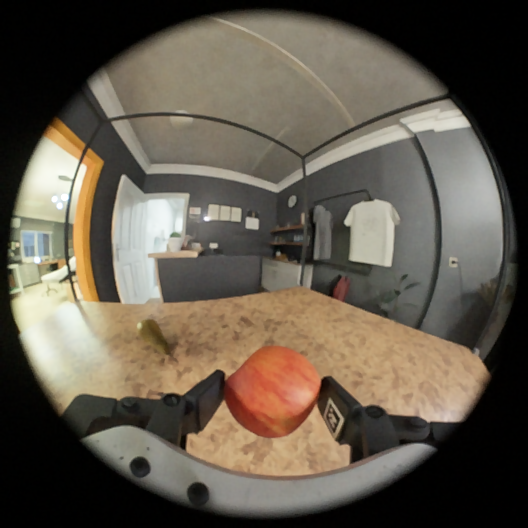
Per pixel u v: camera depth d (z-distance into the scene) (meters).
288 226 2.113
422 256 0.407
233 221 2.148
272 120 0.672
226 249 2.192
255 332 0.309
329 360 0.186
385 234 0.668
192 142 0.871
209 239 1.990
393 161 0.420
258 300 0.537
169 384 0.093
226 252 2.202
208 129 0.721
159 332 0.175
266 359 0.055
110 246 0.623
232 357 0.207
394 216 0.556
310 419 0.063
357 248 0.963
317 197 1.555
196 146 0.974
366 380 0.099
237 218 2.177
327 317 0.379
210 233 1.980
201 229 1.879
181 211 3.577
